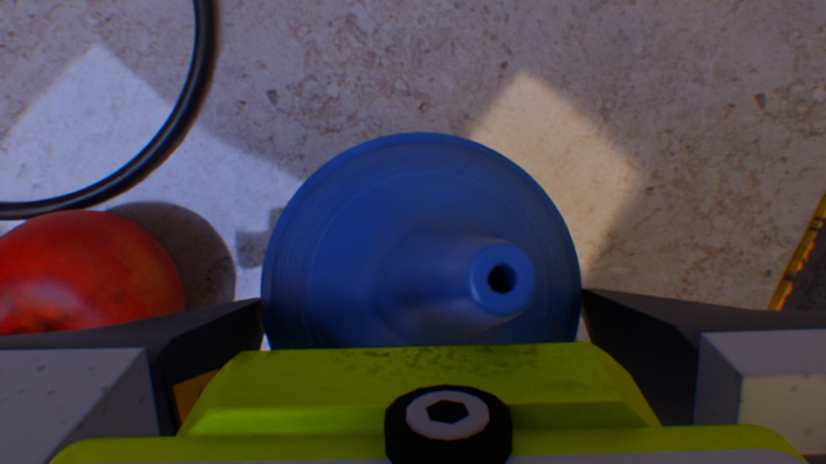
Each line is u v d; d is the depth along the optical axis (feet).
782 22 0.724
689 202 0.744
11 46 0.720
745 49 0.726
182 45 0.721
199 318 0.370
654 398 0.324
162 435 0.288
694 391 0.275
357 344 0.388
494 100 0.730
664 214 0.745
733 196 0.744
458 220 0.384
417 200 0.397
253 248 0.746
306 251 0.414
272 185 0.738
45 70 0.723
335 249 0.399
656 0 0.720
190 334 0.326
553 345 0.174
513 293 0.171
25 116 0.728
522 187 0.443
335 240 0.401
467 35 0.723
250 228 0.743
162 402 0.289
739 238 0.749
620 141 0.736
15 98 0.726
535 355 0.169
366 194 0.410
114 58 0.722
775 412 0.236
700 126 0.735
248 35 0.721
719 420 0.252
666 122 0.734
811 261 0.738
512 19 0.721
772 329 0.286
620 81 0.729
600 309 0.422
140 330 0.330
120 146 0.732
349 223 0.401
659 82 0.730
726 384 0.245
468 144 0.476
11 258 0.572
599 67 0.727
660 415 0.316
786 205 0.745
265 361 0.172
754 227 0.748
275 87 0.727
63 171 0.735
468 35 0.723
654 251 0.750
